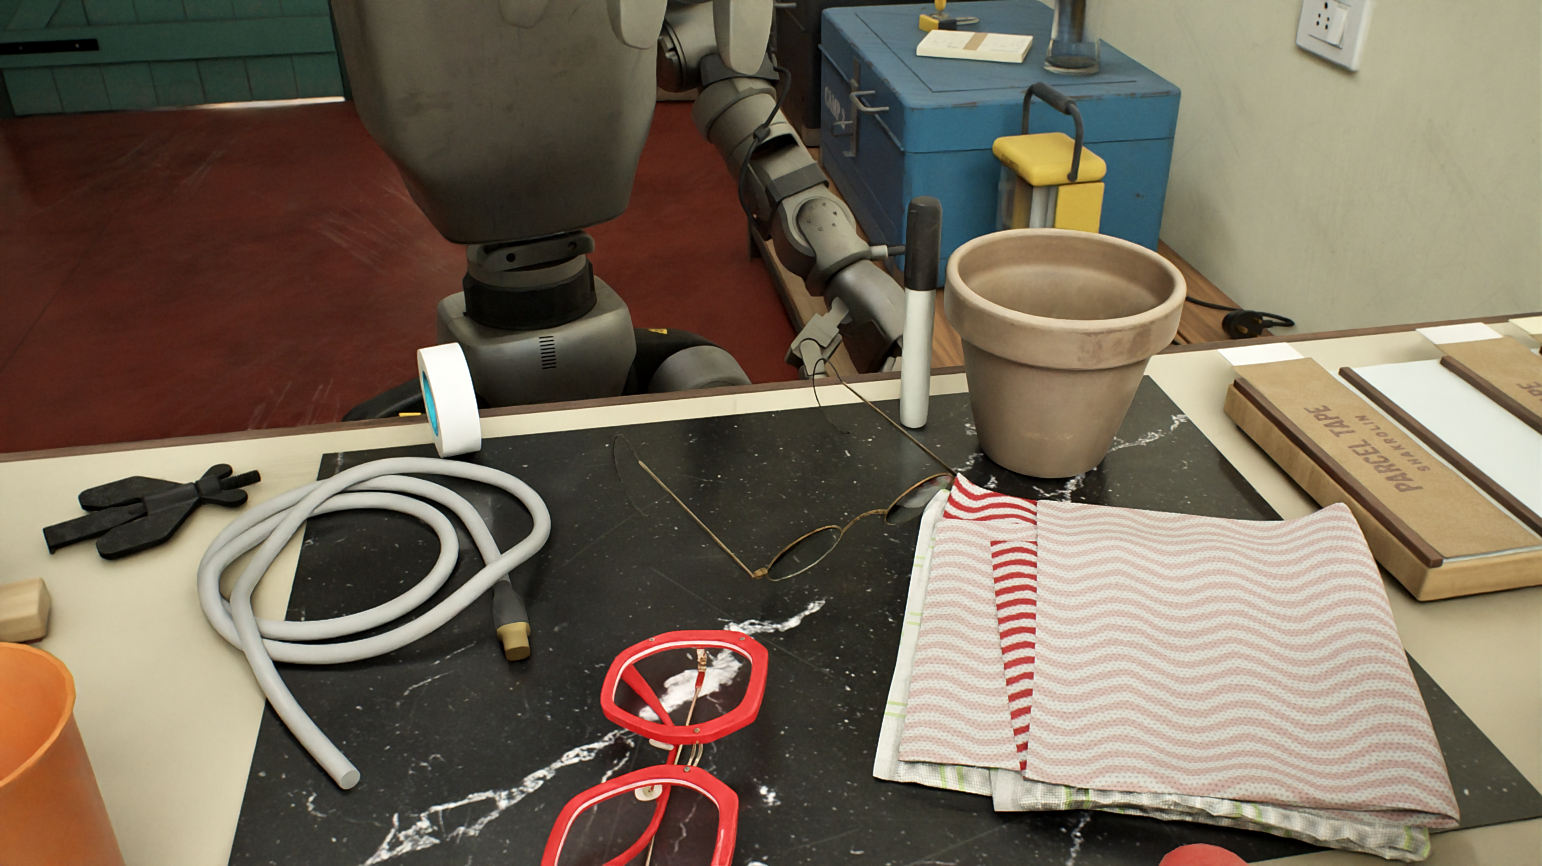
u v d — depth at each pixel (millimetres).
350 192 3405
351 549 591
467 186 830
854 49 1880
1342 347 766
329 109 4069
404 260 3002
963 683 496
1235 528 589
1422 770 439
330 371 2520
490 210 845
